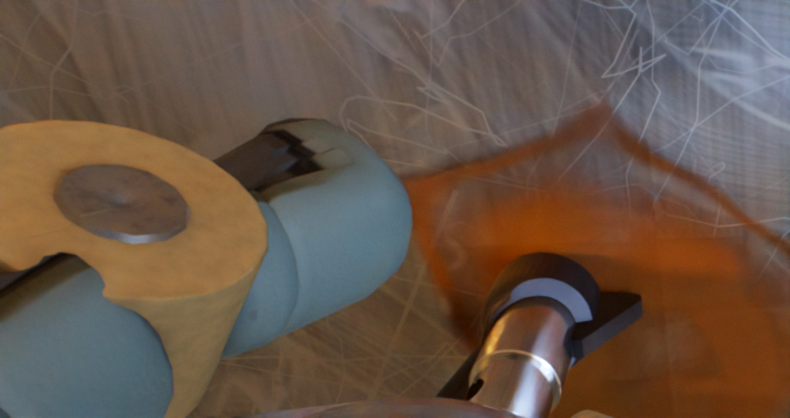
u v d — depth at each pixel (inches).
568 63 5.26
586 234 5.89
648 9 5.12
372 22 5.05
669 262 6.06
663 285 6.16
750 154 5.68
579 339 5.53
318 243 2.25
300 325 2.36
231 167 2.24
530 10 5.07
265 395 6.49
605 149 5.59
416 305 6.14
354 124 5.38
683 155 5.65
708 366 6.59
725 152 5.66
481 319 5.65
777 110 5.52
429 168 5.58
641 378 6.61
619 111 5.45
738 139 5.62
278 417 3.82
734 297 6.26
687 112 5.49
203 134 5.34
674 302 6.25
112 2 4.88
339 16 5.01
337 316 6.15
